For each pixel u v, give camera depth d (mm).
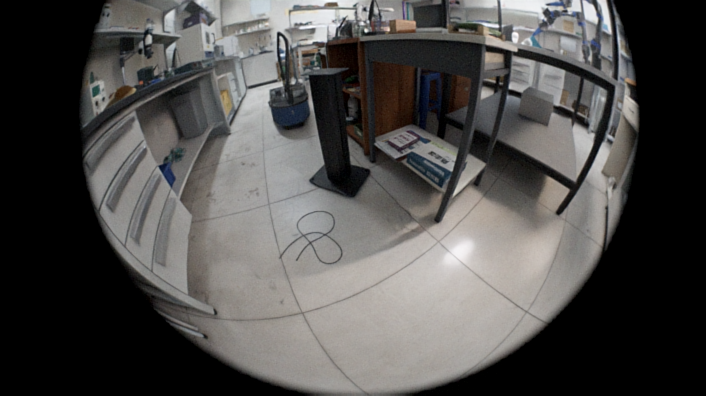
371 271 484
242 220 671
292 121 1510
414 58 576
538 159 562
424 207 744
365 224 695
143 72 446
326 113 759
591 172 410
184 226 366
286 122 1500
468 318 207
